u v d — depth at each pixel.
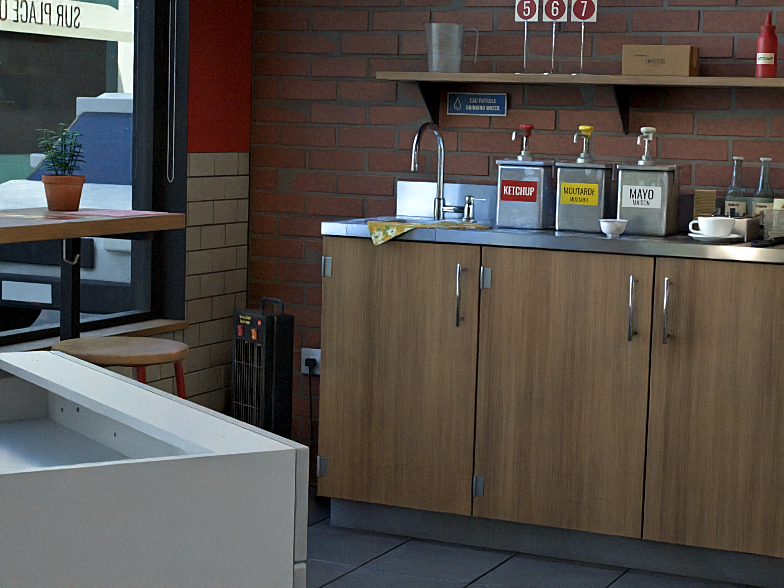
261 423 5.091
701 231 4.463
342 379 4.876
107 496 1.913
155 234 5.227
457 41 5.210
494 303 4.656
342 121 5.400
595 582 4.480
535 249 4.593
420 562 4.630
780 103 4.810
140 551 1.942
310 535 4.893
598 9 5.014
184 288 5.233
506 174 4.807
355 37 5.357
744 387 4.381
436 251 4.717
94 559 1.913
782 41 4.794
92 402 2.345
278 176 5.519
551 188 4.827
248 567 2.019
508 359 4.653
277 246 5.540
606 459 4.557
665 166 4.611
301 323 5.526
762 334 4.349
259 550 2.024
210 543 1.989
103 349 3.973
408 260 4.756
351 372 4.862
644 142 4.986
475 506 4.733
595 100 5.040
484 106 5.182
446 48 5.227
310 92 5.440
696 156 4.924
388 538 4.885
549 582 4.466
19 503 1.859
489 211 5.190
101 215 4.349
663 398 4.475
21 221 4.052
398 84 5.310
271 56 5.492
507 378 4.659
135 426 2.212
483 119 5.194
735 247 4.346
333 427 4.902
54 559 1.888
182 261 5.227
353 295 4.838
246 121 5.515
